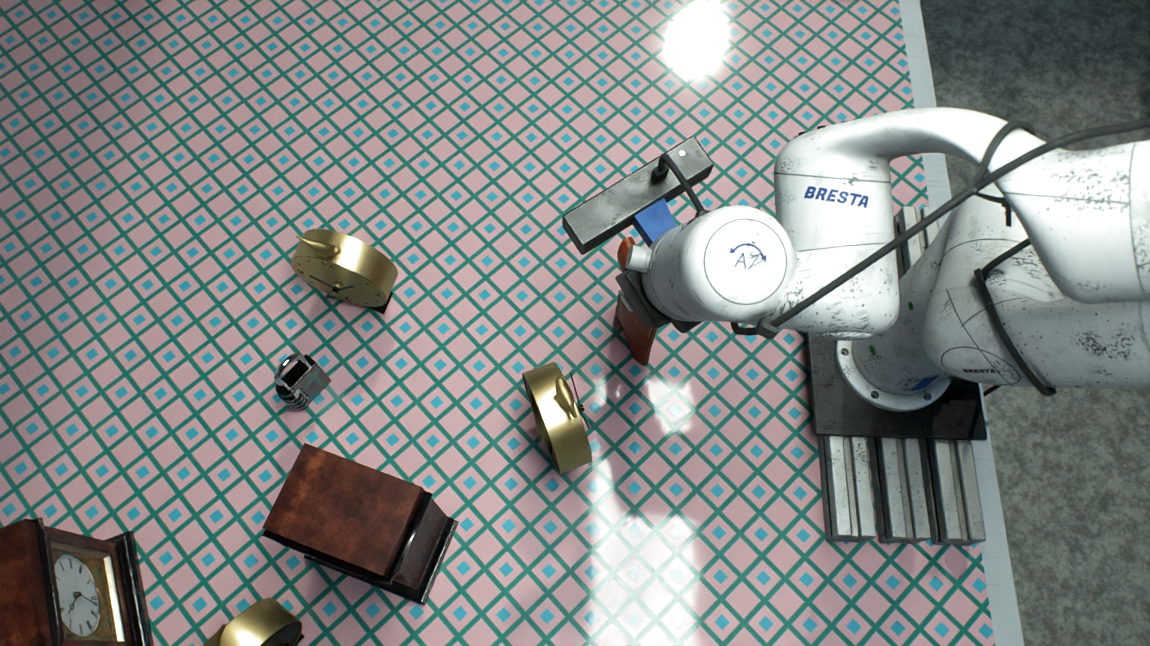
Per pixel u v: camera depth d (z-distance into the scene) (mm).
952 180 1927
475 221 1007
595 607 841
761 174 1033
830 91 1080
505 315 961
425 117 1064
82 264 985
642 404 921
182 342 948
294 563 857
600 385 929
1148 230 402
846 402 874
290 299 968
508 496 883
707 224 514
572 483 888
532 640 829
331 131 1056
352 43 1109
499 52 1103
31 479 889
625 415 916
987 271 585
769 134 1055
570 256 990
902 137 489
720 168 1036
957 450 862
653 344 948
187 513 876
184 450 901
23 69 1092
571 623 835
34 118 1063
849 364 879
